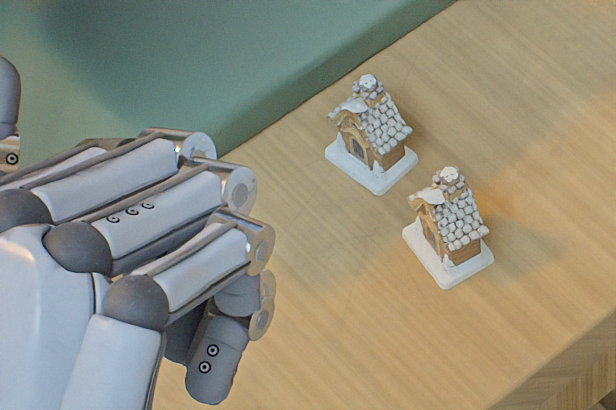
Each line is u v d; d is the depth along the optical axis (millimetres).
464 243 910
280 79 983
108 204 481
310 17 1007
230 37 1001
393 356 907
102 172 485
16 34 1011
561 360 912
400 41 1034
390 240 950
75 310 443
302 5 1013
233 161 987
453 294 928
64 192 470
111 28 1010
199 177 491
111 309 440
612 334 936
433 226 915
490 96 1006
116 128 966
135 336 438
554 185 967
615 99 1000
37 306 441
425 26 1040
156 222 471
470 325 916
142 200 473
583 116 994
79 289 444
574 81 1009
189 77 985
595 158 976
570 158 977
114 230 457
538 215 955
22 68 995
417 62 1023
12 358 441
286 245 952
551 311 919
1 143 506
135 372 439
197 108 972
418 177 974
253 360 910
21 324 441
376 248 948
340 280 937
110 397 437
